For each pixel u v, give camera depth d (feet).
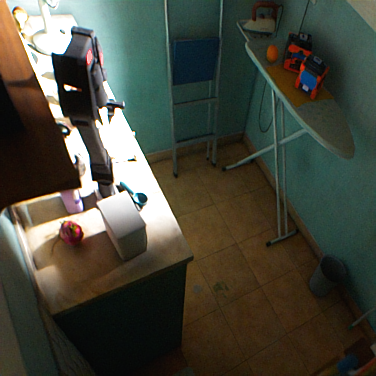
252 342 6.598
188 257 3.542
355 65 5.348
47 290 3.001
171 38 5.909
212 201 7.925
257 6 5.787
